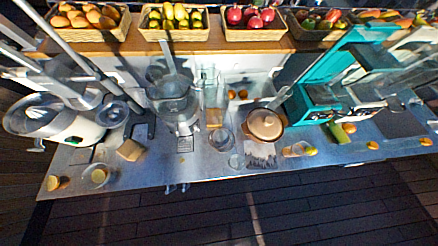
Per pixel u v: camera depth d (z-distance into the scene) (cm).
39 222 112.1
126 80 73.6
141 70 67.9
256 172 63.1
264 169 63.8
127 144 58.0
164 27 57.5
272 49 63.5
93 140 61.0
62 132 48.9
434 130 80.4
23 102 47.0
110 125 46.1
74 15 53.6
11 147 99.4
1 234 91.7
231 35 59.8
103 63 61.4
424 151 74.0
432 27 44.1
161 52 58.2
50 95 49.8
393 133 94.7
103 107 49.0
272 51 64.2
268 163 65.2
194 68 70.5
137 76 71.6
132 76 71.2
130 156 56.2
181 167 61.8
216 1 277.3
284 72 81.7
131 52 56.7
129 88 79.4
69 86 31.2
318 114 64.1
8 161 98.3
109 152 62.6
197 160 63.7
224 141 68.8
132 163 61.2
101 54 56.0
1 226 92.0
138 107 64.6
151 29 56.6
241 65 72.1
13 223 97.6
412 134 86.1
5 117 43.4
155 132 68.4
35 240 108.8
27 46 52.2
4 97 97.8
